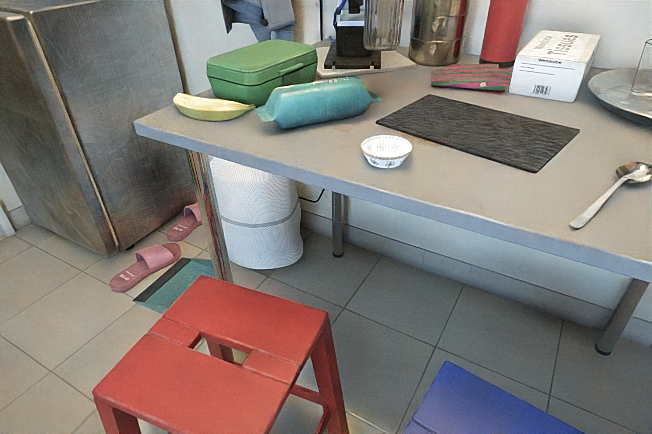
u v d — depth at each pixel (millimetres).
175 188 1717
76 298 1443
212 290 794
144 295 1439
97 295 1452
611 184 555
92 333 1319
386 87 883
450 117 736
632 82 857
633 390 1125
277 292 1441
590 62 837
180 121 761
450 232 1377
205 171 836
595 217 498
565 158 615
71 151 1313
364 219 1538
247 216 1365
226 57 821
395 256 1548
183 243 1671
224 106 736
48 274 1544
